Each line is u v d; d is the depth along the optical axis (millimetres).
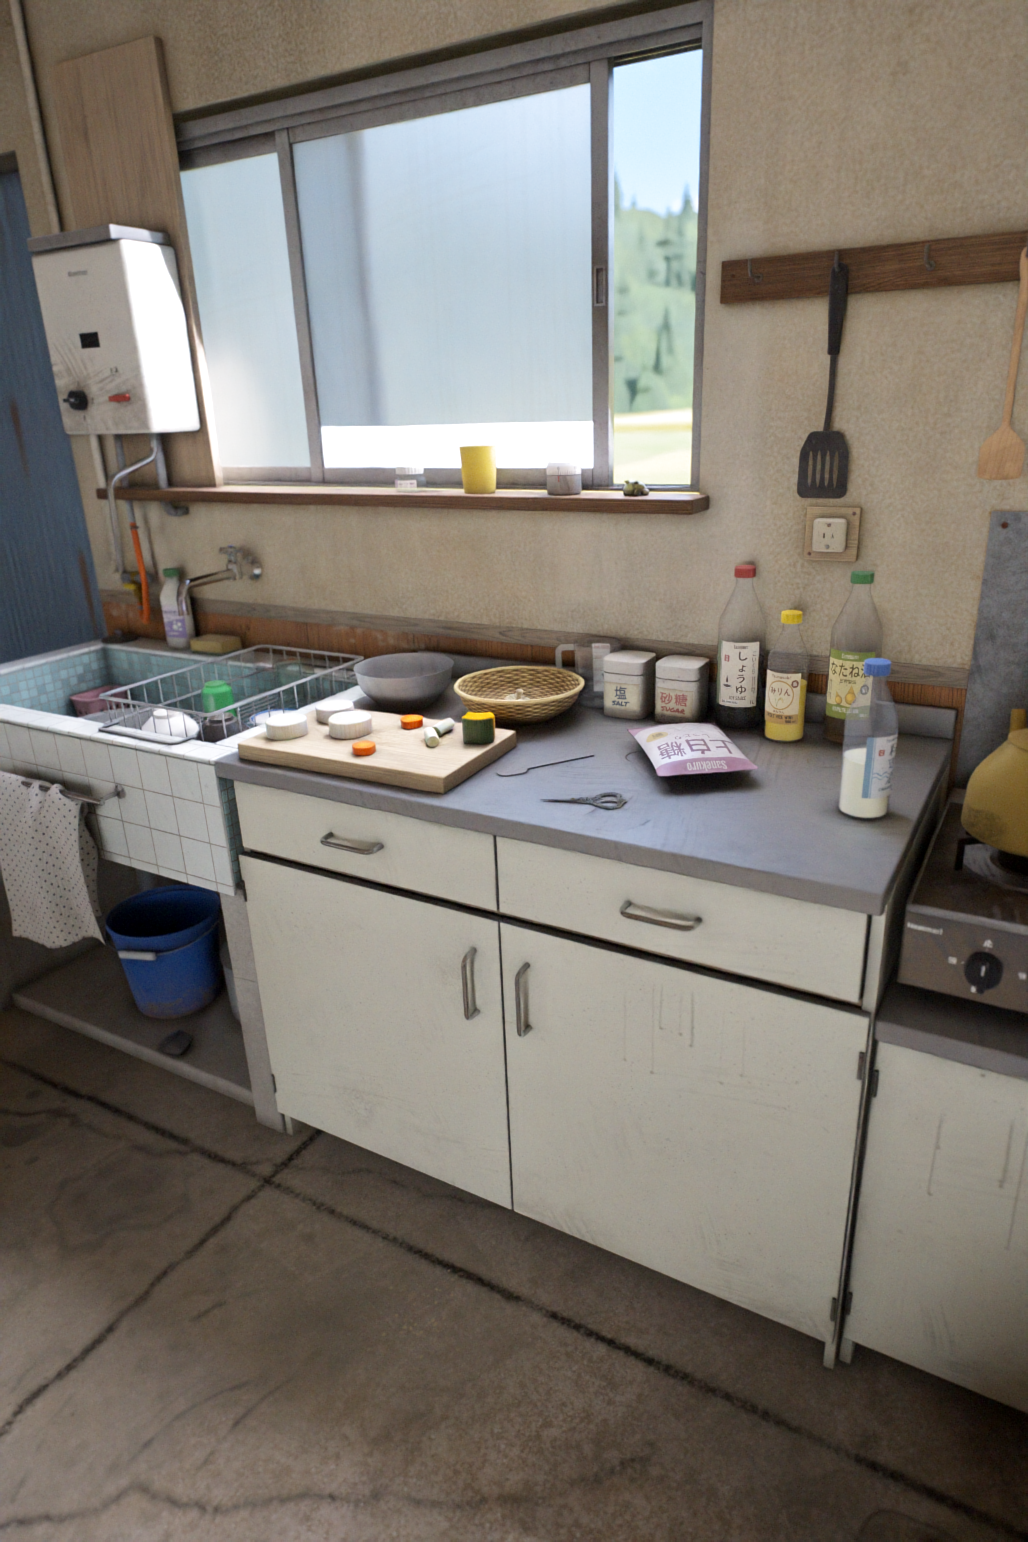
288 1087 1823
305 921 1639
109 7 1918
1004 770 1183
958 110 1308
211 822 1648
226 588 2286
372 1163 1824
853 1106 1226
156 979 2162
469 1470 1294
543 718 1679
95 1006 2270
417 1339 1478
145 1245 1662
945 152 1330
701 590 1709
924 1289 1288
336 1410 1377
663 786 1421
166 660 2340
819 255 1432
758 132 1433
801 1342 1452
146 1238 1676
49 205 2134
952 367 1409
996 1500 1238
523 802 1382
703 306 1575
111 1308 1547
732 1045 1287
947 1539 1198
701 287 1567
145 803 1723
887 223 1391
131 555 2411
